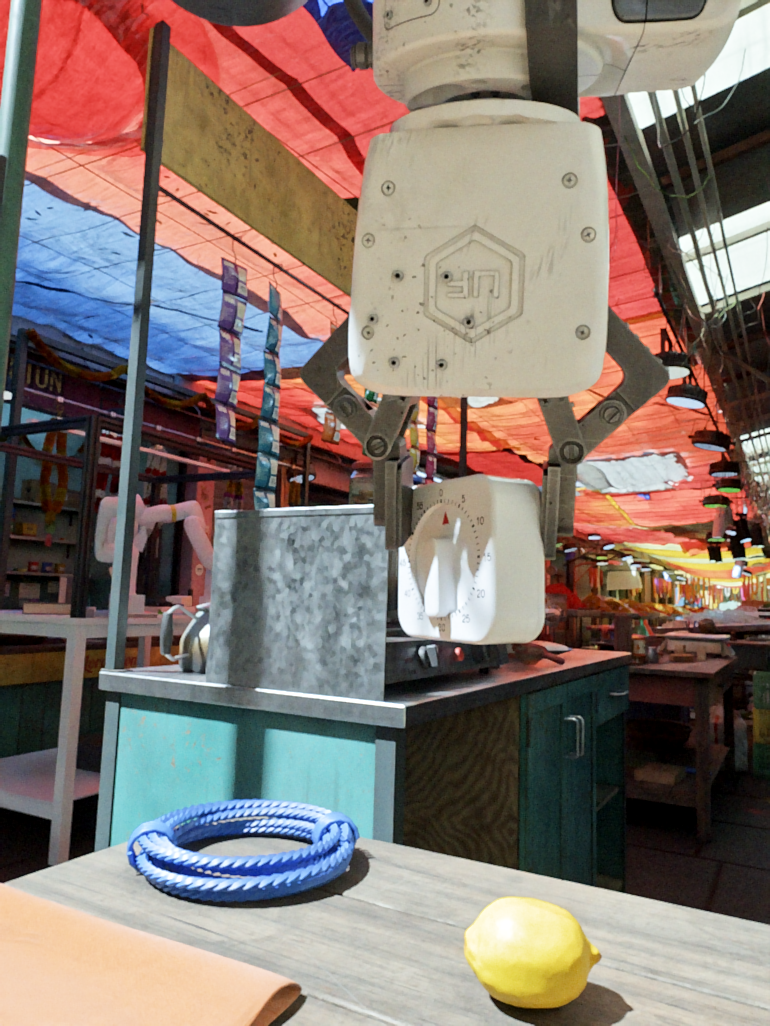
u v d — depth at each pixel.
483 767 1.619
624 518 13.497
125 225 3.360
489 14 0.246
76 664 2.757
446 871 0.590
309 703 1.171
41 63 2.109
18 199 1.235
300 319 4.418
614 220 3.348
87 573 2.800
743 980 0.431
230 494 5.068
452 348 0.285
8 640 3.771
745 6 2.333
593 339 0.276
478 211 0.273
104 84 2.237
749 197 3.491
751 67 2.676
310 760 1.176
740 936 0.490
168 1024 0.354
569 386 0.280
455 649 1.408
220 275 3.872
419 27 0.255
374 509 0.327
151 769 1.338
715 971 0.441
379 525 0.330
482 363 0.284
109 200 3.179
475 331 0.282
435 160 0.274
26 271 3.905
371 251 0.286
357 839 0.619
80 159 2.899
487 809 1.603
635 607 17.279
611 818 2.497
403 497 0.321
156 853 0.536
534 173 0.268
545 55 0.252
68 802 2.710
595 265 0.271
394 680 1.190
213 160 1.727
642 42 0.256
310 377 0.323
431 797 1.669
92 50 2.135
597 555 16.090
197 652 1.439
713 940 0.483
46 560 6.747
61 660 3.905
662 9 0.244
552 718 1.748
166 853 0.531
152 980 0.389
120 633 1.419
